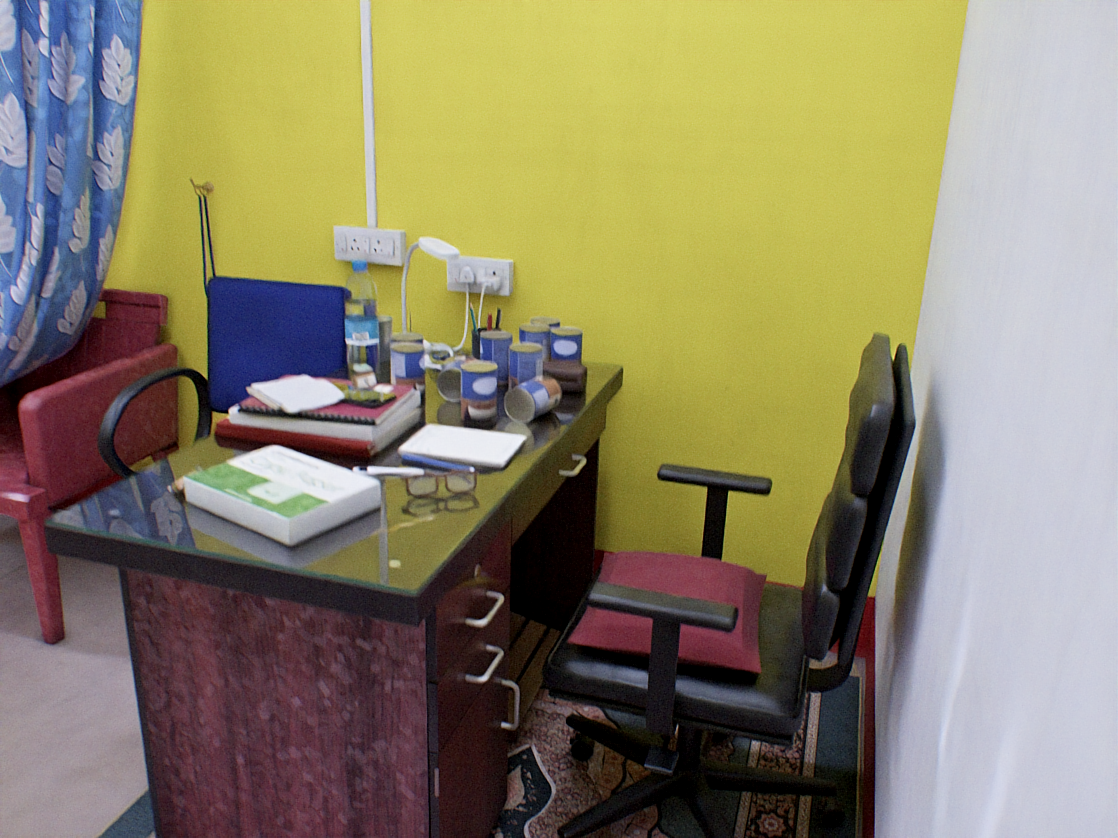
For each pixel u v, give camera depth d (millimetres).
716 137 2285
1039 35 1074
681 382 2500
